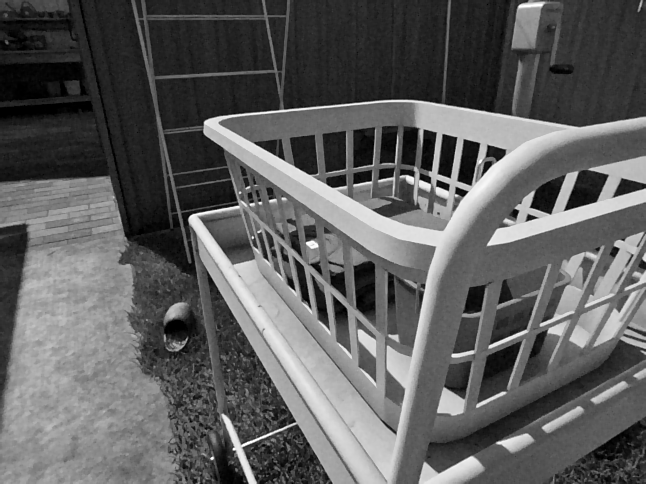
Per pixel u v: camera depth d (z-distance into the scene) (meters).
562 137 0.181
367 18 2.583
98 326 1.641
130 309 1.741
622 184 2.637
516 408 0.459
